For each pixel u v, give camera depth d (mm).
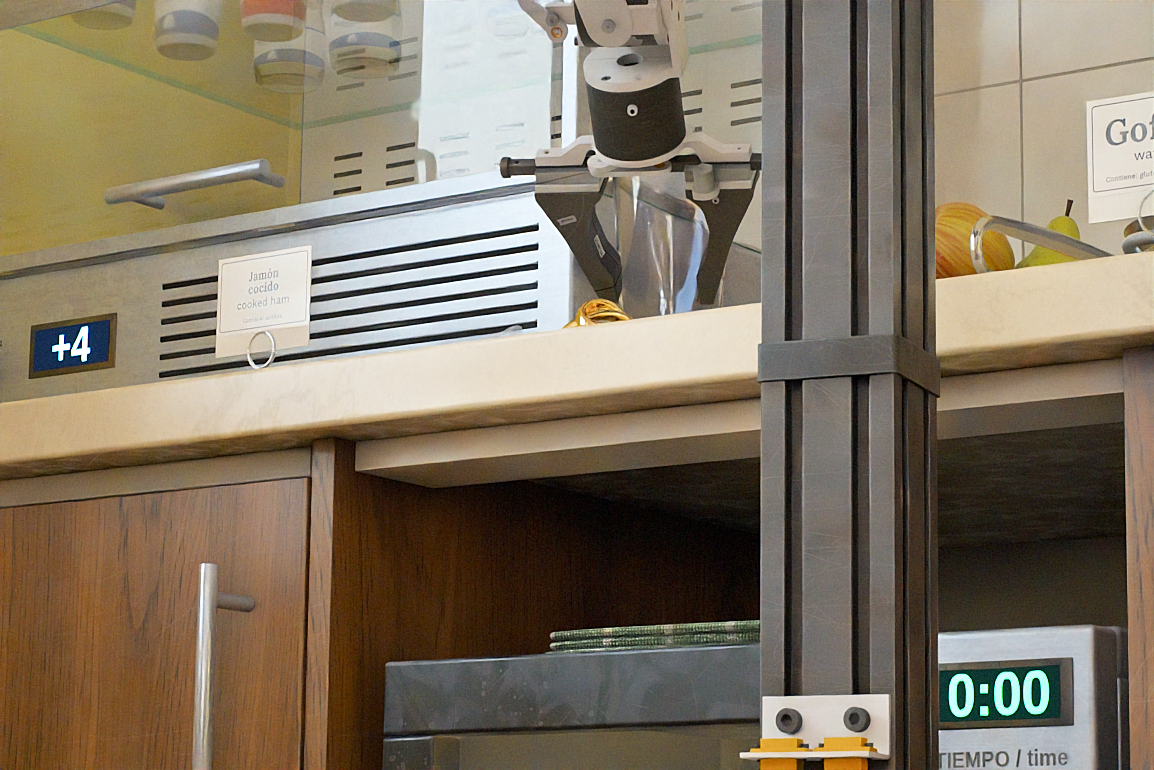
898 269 1246
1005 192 2309
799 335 1262
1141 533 1466
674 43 1713
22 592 1928
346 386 1749
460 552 1882
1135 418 1477
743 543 2164
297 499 1799
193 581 1840
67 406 1886
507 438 1736
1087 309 1469
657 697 1645
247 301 1902
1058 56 2299
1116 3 2276
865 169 1262
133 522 1878
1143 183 1505
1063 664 1500
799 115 1279
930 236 1291
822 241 1255
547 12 1706
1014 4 2329
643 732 1939
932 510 1270
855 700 1213
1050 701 1500
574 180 1780
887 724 1206
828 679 1222
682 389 1619
